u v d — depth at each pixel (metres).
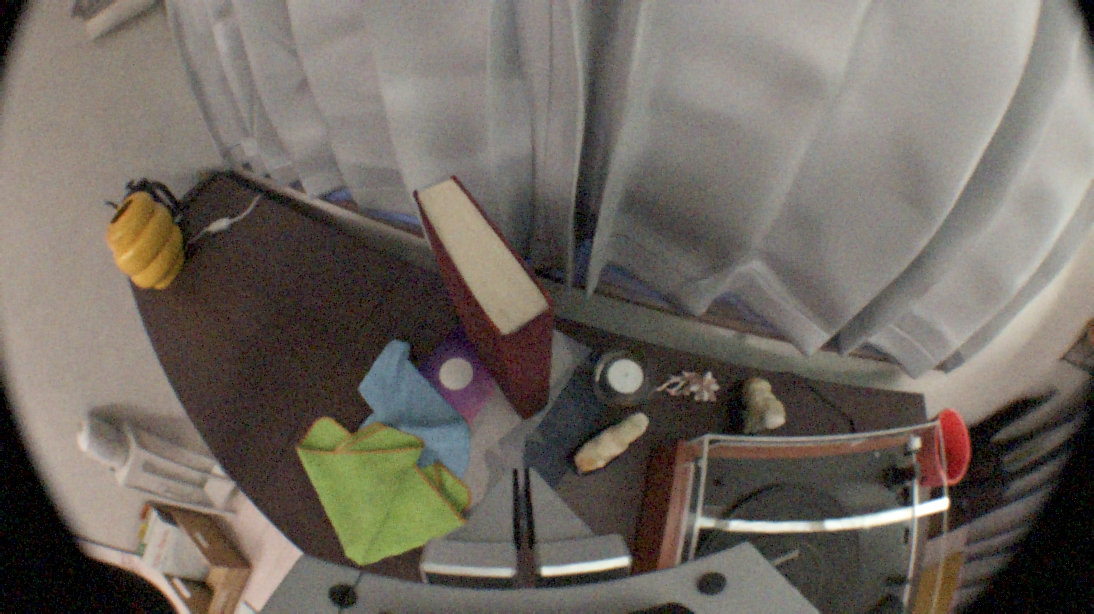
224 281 0.413
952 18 0.088
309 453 0.251
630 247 0.407
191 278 0.405
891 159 0.187
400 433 0.279
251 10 0.279
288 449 0.256
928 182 0.158
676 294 0.387
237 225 0.513
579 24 0.197
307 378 0.327
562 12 0.216
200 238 0.480
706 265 0.328
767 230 0.323
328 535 0.196
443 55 0.295
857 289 0.247
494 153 0.301
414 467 0.265
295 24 0.282
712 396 0.327
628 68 0.205
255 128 0.455
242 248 0.470
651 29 0.229
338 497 0.227
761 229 0.268
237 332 0.352
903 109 0.162
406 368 0.353
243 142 0.522
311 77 0.336
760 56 0.193
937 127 0.137
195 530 0.365
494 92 0.258
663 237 0.359
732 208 0.277
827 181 0.253
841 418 0.284
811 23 0.151
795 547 0.134
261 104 0.439
